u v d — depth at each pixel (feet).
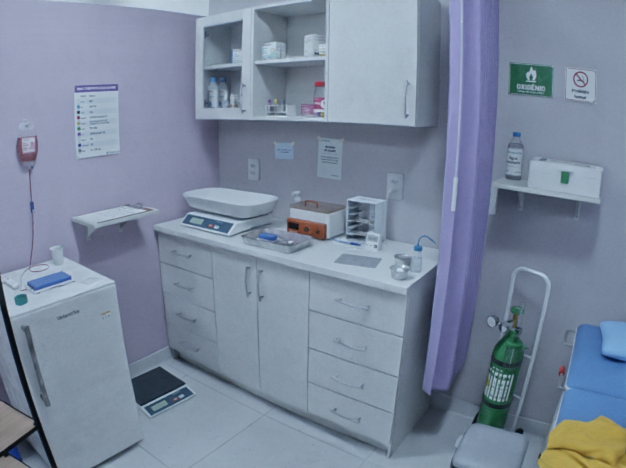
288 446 6.696
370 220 7.310
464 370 7.200
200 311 8.023
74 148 6.612
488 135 5.567
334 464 6.305
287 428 7.132
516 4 5.434
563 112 5.469
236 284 7.303
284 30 7.616
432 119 6.359
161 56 7.625
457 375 7.295
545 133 5.693
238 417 7.366
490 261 6.584
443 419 7.288
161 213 8.362
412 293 5.696
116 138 7.229
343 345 6.164
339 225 7.557
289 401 7.236
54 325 5.005
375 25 5.823
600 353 4.730
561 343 6.139
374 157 7.330
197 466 6.129
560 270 5.968
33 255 6.304
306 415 7.389
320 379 6.727
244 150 8.890
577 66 5.185
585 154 5.421
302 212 7.502
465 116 5.038
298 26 7.521
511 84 5.793
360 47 6.034
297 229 7.522
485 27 4.876
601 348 4.612
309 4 6.540
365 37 5.953
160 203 8.301
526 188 5.321
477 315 6.881
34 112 5.887
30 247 6.240
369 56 5.993
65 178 6.579
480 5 4.611
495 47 5.445
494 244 6.493
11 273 5.795
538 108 5.666
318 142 7.871
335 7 6.088
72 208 6.784
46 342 4.926
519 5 5.414
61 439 5.181
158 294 8.614
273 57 7.064
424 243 7.160
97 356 5.605
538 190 5.235
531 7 5.323
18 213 5.981
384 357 5.975
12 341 3.384
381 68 5.939
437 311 5.690
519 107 5.822
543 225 5.996
